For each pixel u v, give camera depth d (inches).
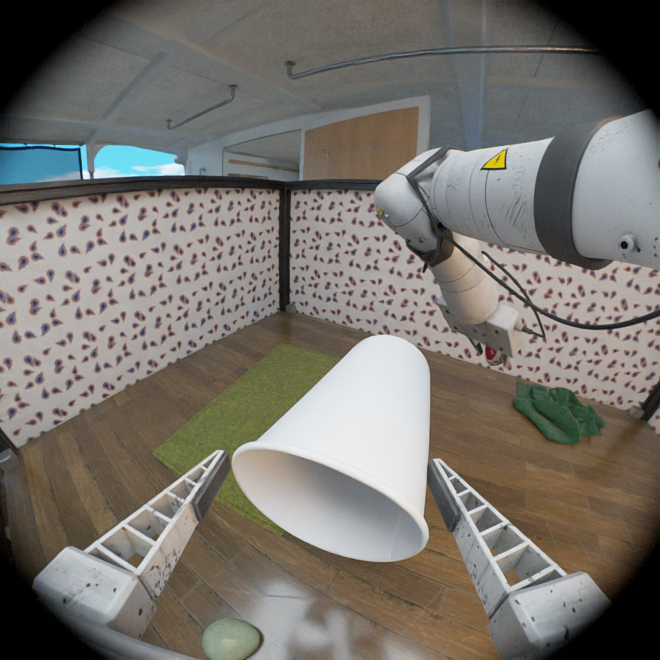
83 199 17.85
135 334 27.85
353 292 44.68
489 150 4.74
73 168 51.64
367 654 8.30
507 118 41.25
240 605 10.39
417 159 8.58
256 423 25.41
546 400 25.23
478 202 5.08
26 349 16.29
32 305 16.20
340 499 5.13
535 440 22.55
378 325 44.46
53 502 12.83
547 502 15.73
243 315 44.67
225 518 15.90
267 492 4.60
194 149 82.23
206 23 19.71
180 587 10.62
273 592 11.42
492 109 39.41
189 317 34.92
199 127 62.72
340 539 4.29
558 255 3.56
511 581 10.87
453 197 5.93
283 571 12.79
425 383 5.43
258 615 10.00
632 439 19.86
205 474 3.20
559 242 3.24
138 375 29.28
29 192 12.88
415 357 5.90
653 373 21.26
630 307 21.48
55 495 13.39
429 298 38.09
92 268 21.02
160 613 8.96
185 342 35.31
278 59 31.14
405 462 3.20
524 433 23.73
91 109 34.99
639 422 22.15
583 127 2.38
